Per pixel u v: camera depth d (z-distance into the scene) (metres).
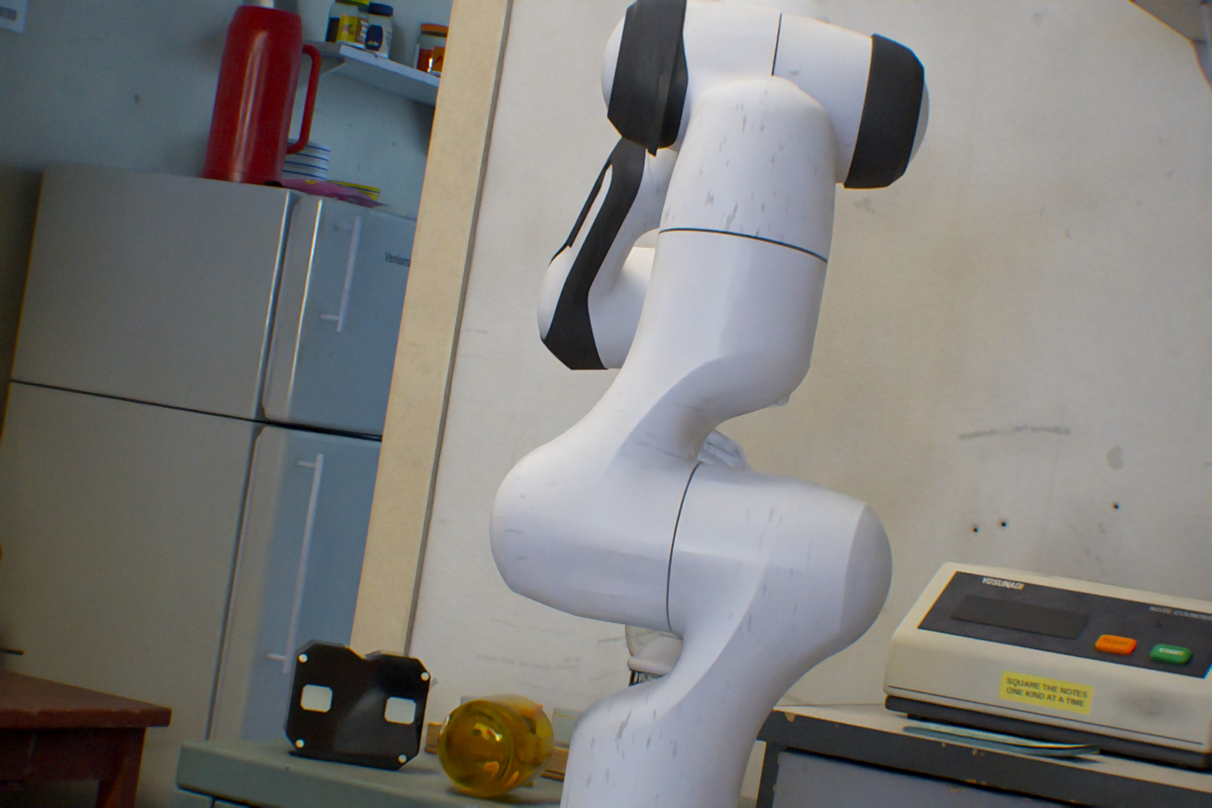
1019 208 2.849
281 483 4.922
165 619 4.989
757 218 2.013
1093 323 2.810
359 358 5.072
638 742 1.990
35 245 5.154
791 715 2.391
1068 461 2.811
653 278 2.046
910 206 2.895
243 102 5.077
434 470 3.085
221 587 4.947
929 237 2.885
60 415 5.107
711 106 2.047
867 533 1.992
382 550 3.096
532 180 3.068
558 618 3.021
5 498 5.143
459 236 3.085
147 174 5.067
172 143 5.531
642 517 1.997
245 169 5.076
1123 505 2.786
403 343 3.103
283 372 4.926
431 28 6.012
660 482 2.005
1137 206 2.800
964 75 2.881
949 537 2.855
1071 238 2.825
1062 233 2.829
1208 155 2.775
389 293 5.126
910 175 2.897
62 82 5.230
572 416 3.030
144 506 5.022
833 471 2.909
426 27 6.017
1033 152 2.847
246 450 4.946
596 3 3.052
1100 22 2.828
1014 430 2.835
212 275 4.998
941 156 2.885
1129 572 2.779
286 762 2.601
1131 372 2.792
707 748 1.994
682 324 2.013
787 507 1.990
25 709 4.457
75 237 5.120
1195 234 2.775
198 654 4.957
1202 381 2.763
